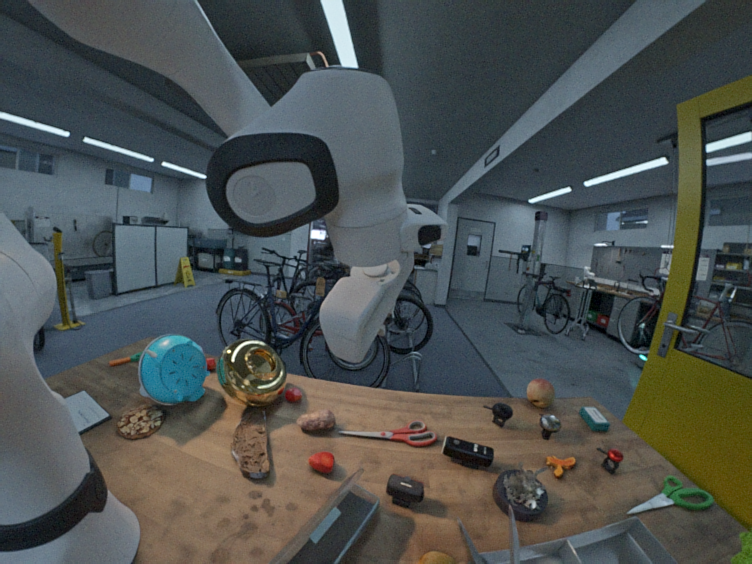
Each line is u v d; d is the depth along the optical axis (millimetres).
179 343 437
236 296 4091
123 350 565
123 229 2979
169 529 193
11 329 80
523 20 808
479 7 801
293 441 416
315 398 567
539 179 3941
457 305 5359
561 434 457
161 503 222
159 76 1282
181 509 226
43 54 625
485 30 934
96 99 1065
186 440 349
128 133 2791
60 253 1595
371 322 271
